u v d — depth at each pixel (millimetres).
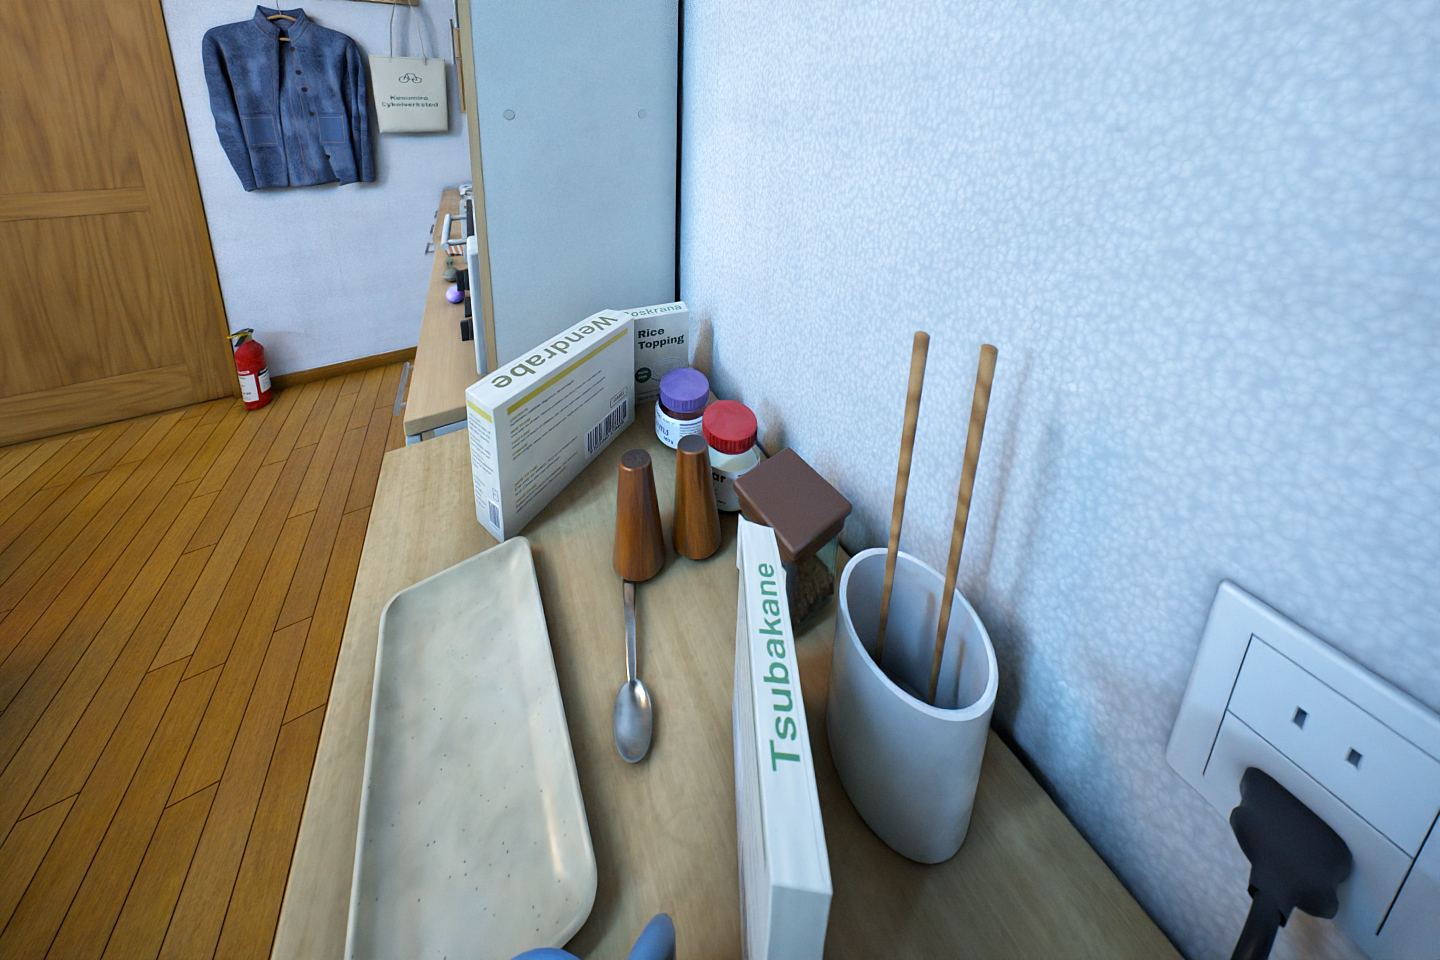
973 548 310
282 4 1670
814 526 330
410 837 245
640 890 232
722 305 609
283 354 1869
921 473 344
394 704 295
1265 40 182
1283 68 178
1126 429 231
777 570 242
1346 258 169
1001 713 301
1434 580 157
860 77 368
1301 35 174
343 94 1772
